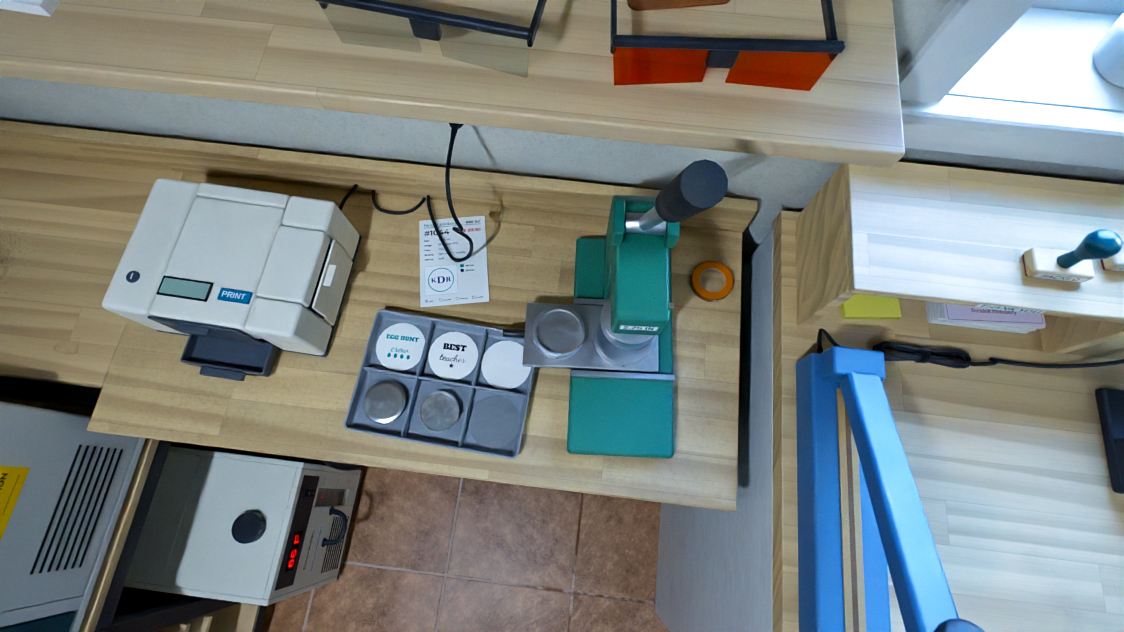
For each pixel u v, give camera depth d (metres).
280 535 1.135
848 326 0.767
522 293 0.834
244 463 1.179
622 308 0.579
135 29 0.421
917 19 0.519
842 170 0.678
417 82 0.407
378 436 0.767
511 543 1.511
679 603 1.187
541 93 0.404
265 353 0.789
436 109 0.404
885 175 0.659
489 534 1.518
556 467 0.755
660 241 0.603
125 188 0.887
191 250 0.729
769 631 0.689
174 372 0.794
